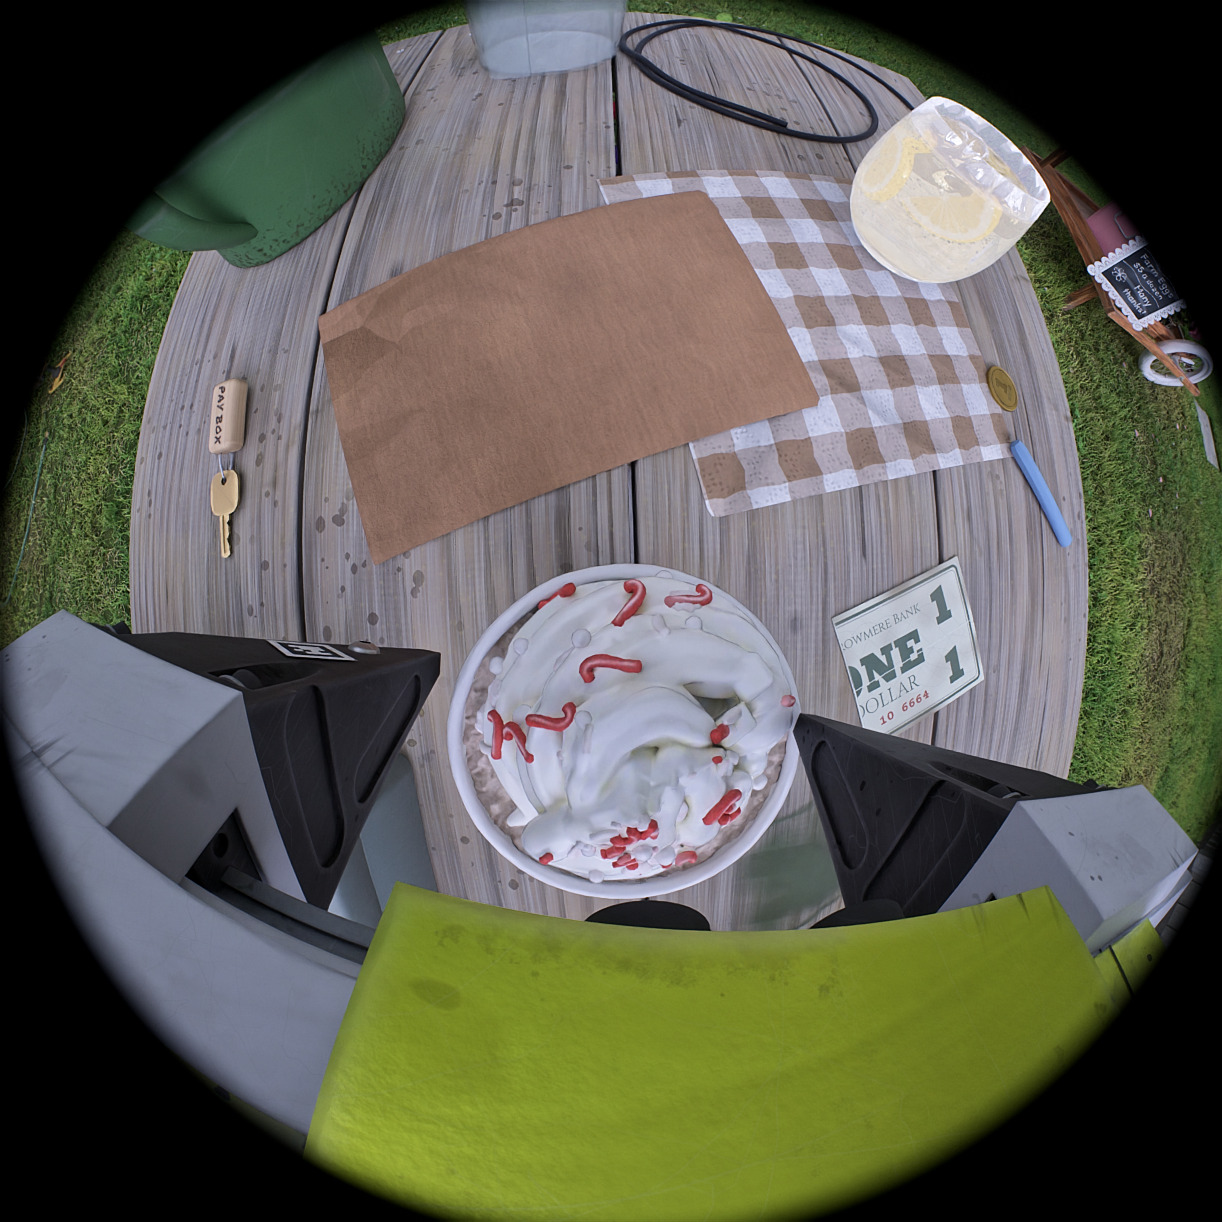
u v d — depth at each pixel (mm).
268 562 182
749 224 185
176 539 176
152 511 173
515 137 173
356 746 61
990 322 198
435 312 179
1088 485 1020
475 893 198
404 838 168
